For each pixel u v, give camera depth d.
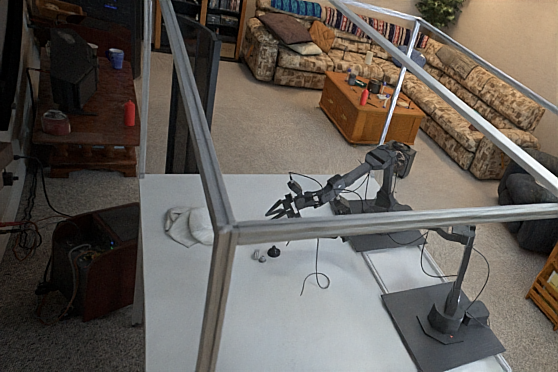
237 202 1.973
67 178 3.035
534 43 5.868
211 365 0.558
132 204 2.383
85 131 2.894
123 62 3.893
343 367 1.442
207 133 0.617
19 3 3.309
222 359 1.326
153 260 1.551
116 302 2.262
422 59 6.562
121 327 2.263
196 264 1.599
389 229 0.591
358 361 1.481
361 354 1.508
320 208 2.140
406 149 4.537
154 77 4.682
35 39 4.306
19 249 2.515
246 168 3.815
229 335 1.402
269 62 5.414
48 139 2.730
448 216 0.643
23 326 2.195
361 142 4.877
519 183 4.317
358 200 2.262
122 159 3.160
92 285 2.117
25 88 3.374
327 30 6.017
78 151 3.094
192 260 1.608
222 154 3.875
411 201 4.260
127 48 4.286
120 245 2.137
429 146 5.575
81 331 2.208
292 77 5.616
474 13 6.793
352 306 1.677
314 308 1.609
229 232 0.470
